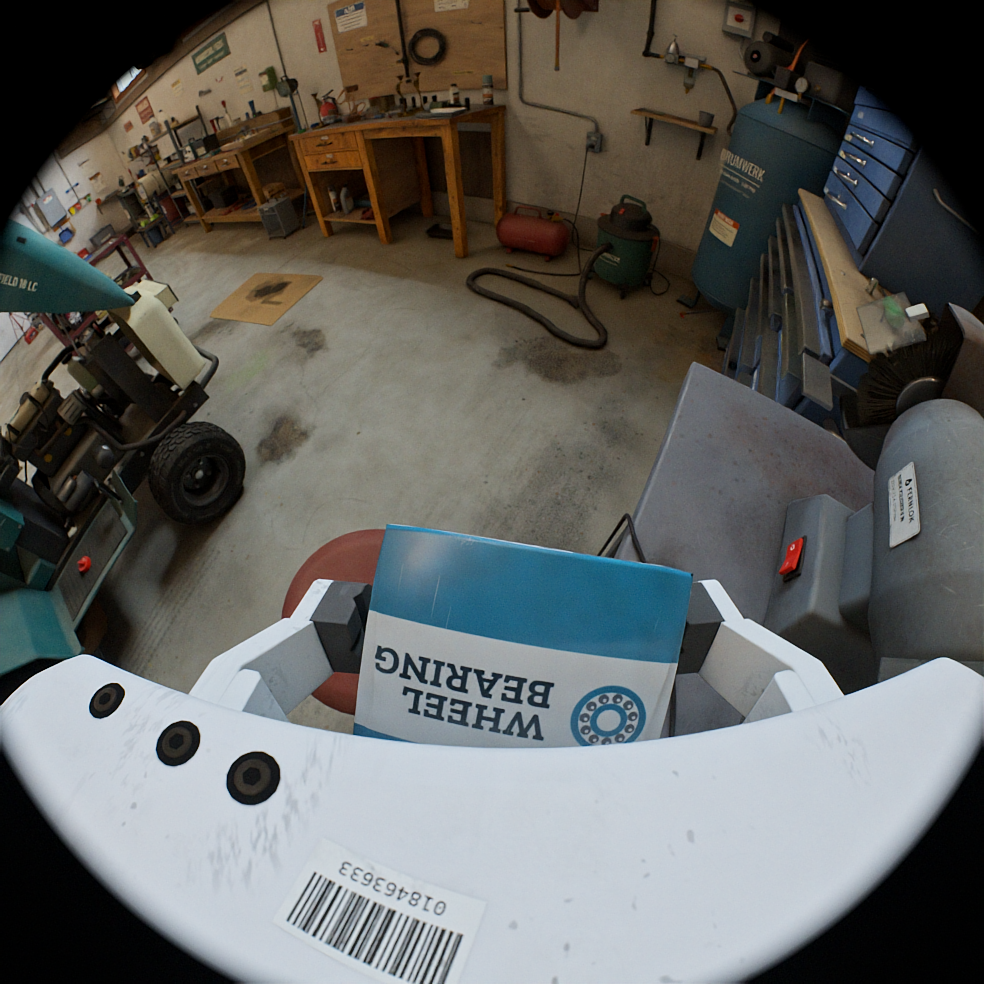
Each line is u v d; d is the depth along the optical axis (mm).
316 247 2456
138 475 1153
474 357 1714
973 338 133
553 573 76
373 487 1410
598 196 1914
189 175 2378
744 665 67
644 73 1143
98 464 947
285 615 592
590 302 1903
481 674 74
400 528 80
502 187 2089
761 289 922
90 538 959
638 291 1960
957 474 130
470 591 77
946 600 112
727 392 416
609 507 1332
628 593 73
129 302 834
